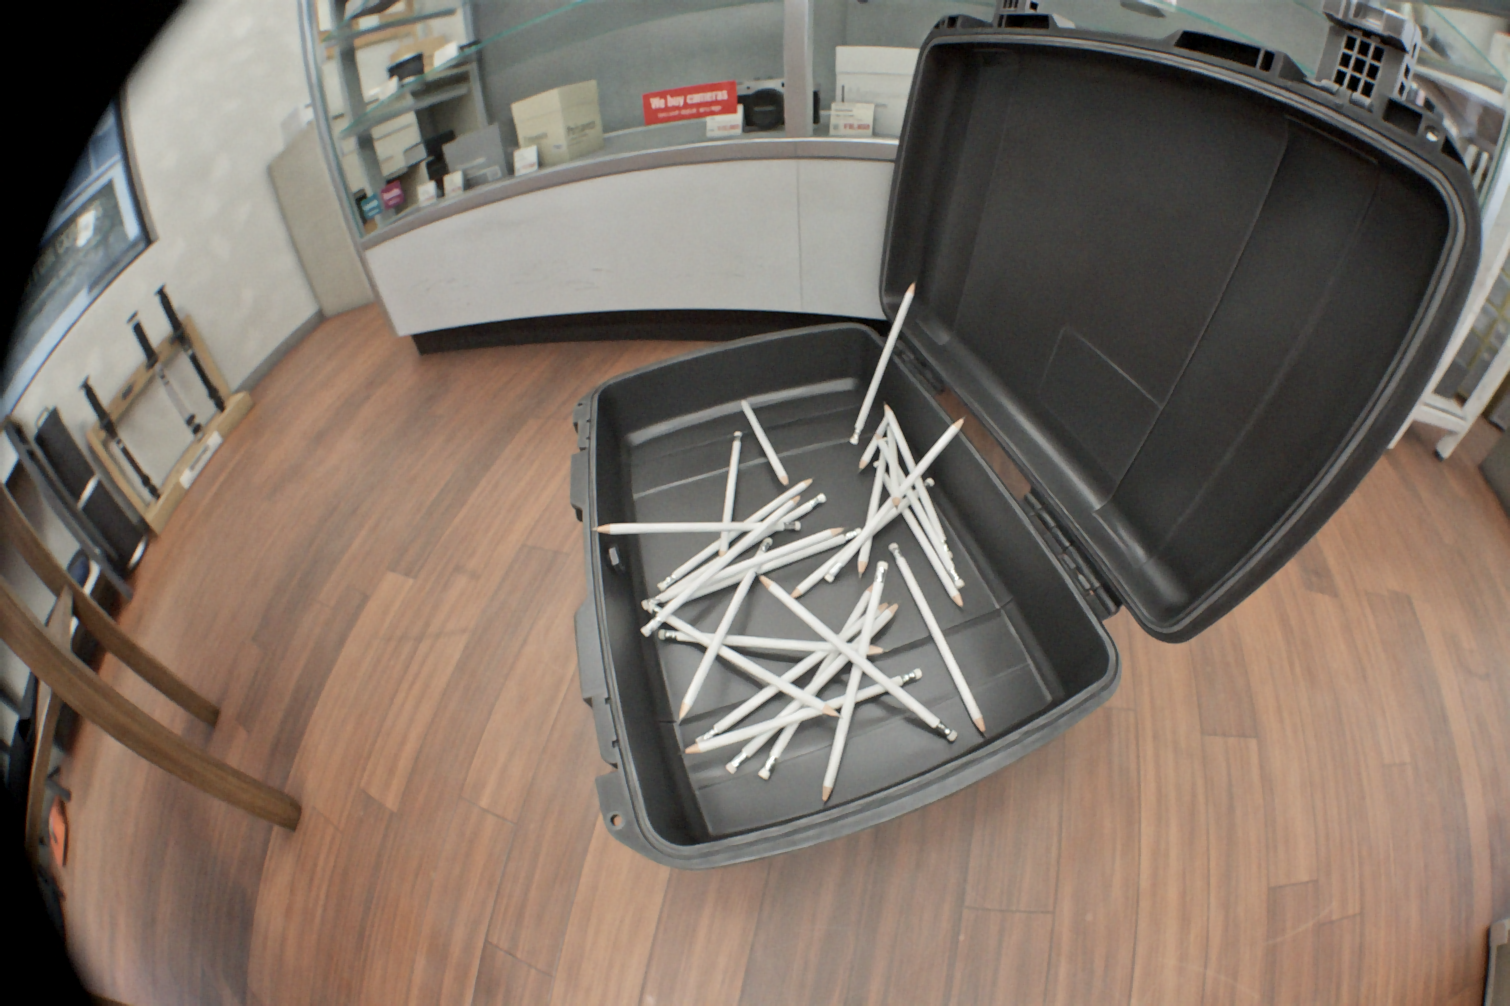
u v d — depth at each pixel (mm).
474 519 482
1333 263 154
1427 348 109
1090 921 289
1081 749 368
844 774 348
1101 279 303
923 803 264
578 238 535
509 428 578
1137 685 401
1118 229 273
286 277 807
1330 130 108
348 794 284
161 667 180
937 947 282
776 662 398
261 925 164
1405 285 123
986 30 246
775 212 503
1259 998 230
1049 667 393
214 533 450
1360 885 269
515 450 551
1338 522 545
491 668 381
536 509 493
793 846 247
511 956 244
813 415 579
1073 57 219
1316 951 243
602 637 316
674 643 402
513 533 472
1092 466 369
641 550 456
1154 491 318
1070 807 341
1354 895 265
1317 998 215
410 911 241
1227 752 362
